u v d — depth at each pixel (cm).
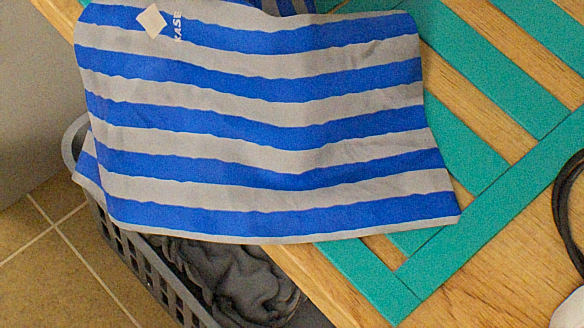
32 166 175.9
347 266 81.3
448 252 82.4
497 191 85.8
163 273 149.0
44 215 180.1
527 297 81.3
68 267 175.0
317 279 81.0
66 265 175.1
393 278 80.9
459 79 92.4
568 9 97.6
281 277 164.0
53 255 176.0
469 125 89.8
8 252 175.8
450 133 88.6
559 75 93.3
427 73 92.6
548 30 95.5
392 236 82.9
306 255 82.1
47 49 152.3
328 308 81.4
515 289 81.6
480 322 79.9
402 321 79.5
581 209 85.9
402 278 81.0
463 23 95.3
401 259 82.4
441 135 88.5
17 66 149.8
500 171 86.9
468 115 90.4
